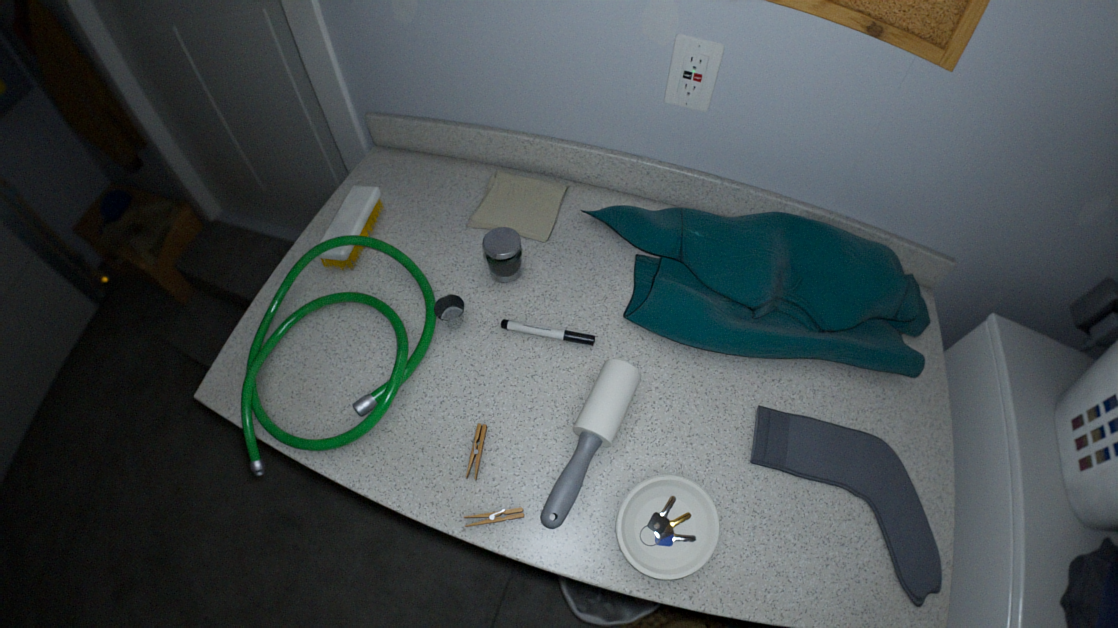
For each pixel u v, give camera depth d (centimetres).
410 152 85.0
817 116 53.1
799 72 49.0
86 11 70.7
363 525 126.6
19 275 122.0
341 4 60.7
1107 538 29.1
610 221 70.1
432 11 58.9
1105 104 26.8
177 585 108.1
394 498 49.8
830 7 38.9
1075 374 45.8
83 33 74.3
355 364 59.7
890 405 54.3
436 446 53.6
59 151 130.9
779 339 55.8
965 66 36.3
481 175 80.3
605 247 70.4
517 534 47.8
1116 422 31.4
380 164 83.3
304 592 113.2
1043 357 48.2
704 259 63.9
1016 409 44.0
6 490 113.4
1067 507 34.5
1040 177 40.3
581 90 64.4
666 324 58.9
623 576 44.9
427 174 80.9
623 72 59.4
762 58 49.7
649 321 60.4
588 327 62.6
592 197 76.6
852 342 55.0
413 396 57.2
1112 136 28.6
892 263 55.9
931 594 38.8
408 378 58.6
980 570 39.2
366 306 65.0
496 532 47.9
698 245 64.0
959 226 54.9
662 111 62.7
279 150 108.8
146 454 133.9
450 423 55.2
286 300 65.8
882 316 57.9
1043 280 52.2
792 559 44.4
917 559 41.1
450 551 123.2
